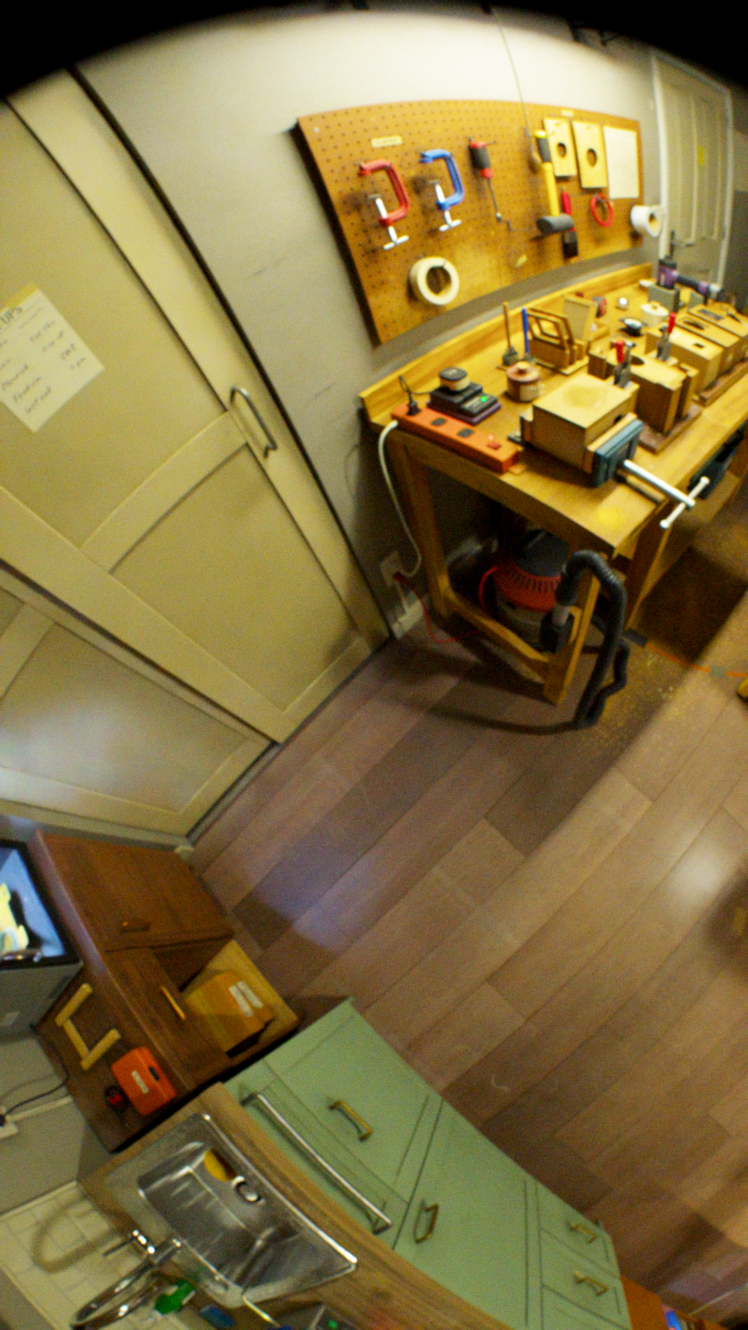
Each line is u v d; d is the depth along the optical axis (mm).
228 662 1218
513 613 1371
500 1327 406
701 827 1311
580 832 1407
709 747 1357
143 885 1252
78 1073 825
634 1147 1100
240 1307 484
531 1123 1213
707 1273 800
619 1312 540
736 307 1291
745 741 1327
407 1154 842
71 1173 635
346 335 673
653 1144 1085
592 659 1520
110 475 630
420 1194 730
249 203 334
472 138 297
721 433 671
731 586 1447
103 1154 751
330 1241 509
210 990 1287
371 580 1358
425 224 489
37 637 766
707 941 1224
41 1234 434
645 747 1413
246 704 1393
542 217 514
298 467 899
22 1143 601
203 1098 616
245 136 201
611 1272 720
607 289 845
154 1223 566
